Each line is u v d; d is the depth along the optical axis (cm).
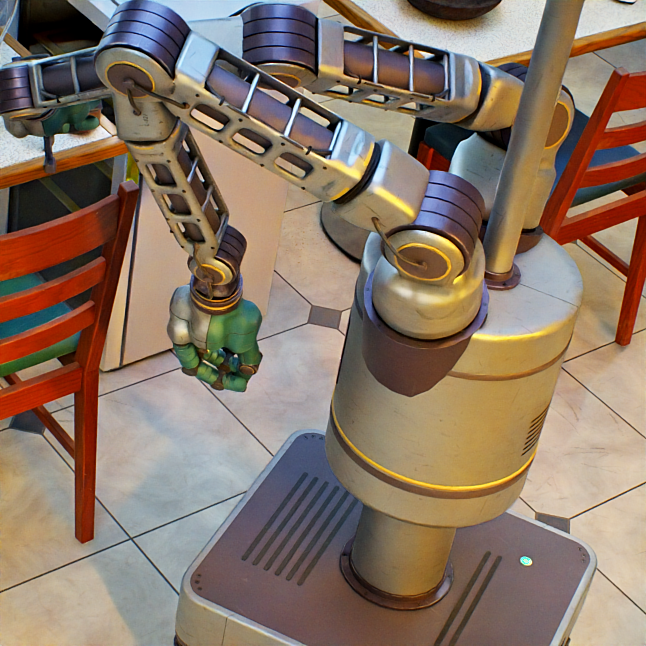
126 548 345.6
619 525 372.4
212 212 258.8
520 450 278.4
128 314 378.9
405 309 251.4
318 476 328.9
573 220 384.9
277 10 243.9
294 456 332.4
